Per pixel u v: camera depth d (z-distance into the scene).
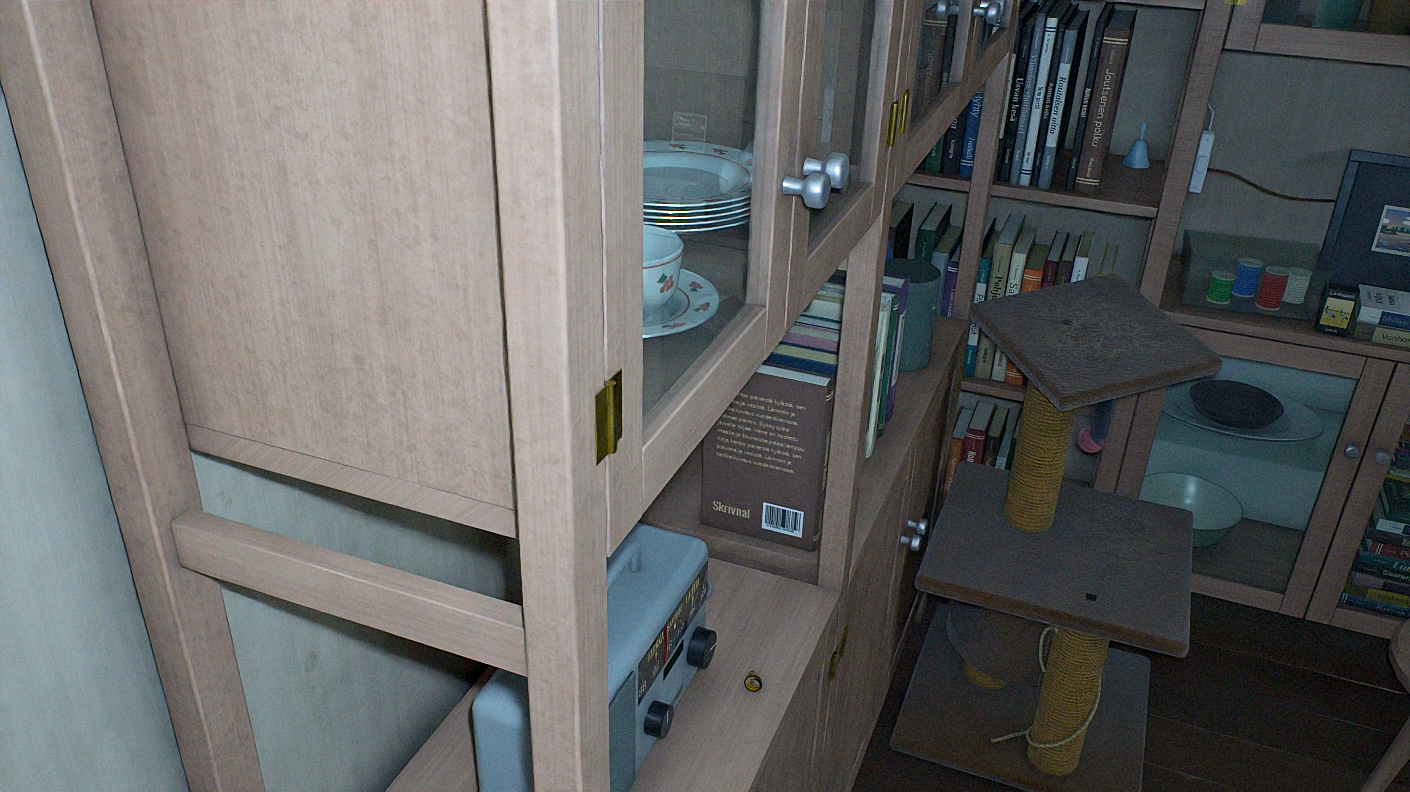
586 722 0.635
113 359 0.638
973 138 2.118
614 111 0.512
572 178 0.485
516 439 0.549
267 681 0.895
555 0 0.442
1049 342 1.807
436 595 0.647
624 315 0.570
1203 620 2.410
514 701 0.942
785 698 1.192
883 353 1.548
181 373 0.682
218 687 0.777
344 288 0.602
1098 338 1.811
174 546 0.711
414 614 0.653
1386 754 1.866
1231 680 2.250
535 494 0.560
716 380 0.735
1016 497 1.994
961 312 2.035
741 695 1.194
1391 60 1.792
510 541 1.245
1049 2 2.083
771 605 1.325
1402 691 2.235
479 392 0.598
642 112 0.541
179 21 0.565
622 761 1.016
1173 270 2.273
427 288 0.581
